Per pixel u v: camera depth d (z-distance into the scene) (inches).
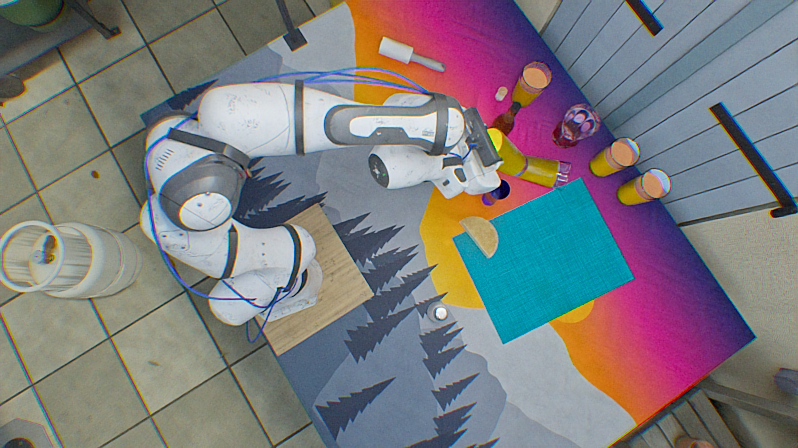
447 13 53.82
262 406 72.61
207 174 21.56
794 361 50.54
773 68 34.92
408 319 47.83
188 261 27.13
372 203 49.83
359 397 46.44
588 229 49.69
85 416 71.83
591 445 45.99
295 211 49.55
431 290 48.37
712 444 63.69
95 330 74.09
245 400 72.72
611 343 47.73
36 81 81.23
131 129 80.00
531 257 49.07
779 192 40.43
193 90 51.70
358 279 47.90
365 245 49.05
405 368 46.99
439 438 45.89
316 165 50.44
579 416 46.45
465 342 47.52
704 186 48.83
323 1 84.76
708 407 64.54
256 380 73.28
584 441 46.05
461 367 47.10
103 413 71.96
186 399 72.56
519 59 52.98
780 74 34.67
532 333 47.78
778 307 48.38
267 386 73.14
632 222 49.95
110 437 71.38
